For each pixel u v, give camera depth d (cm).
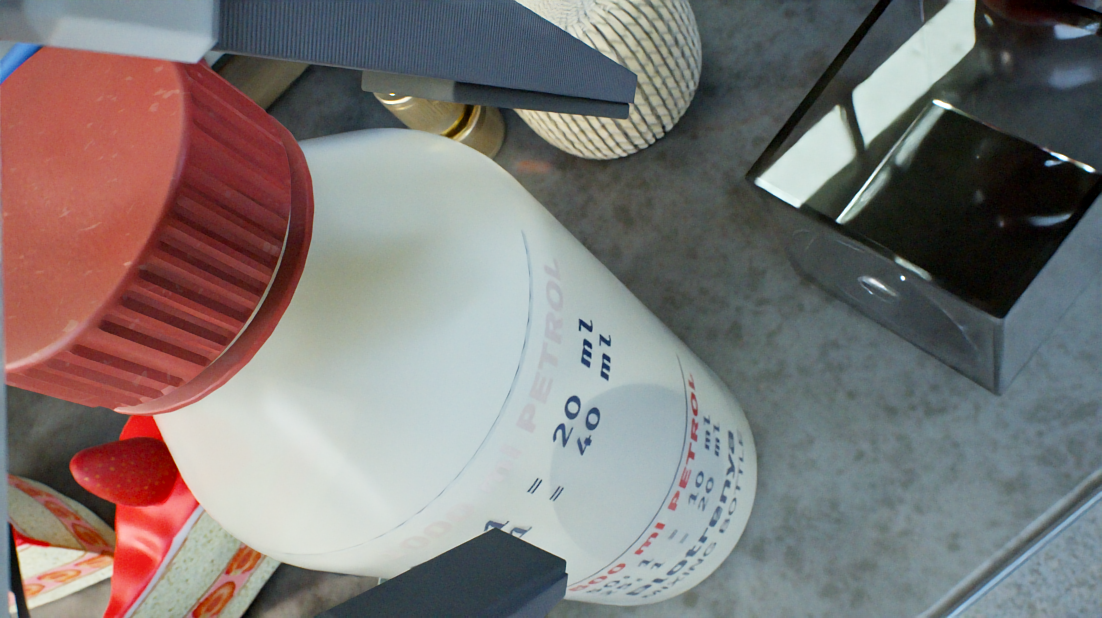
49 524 38.3
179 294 11.4
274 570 37.0
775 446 30.0
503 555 12.3
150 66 11.9
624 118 10.9
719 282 32.7
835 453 29.1
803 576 28.4
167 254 11.0
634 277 34.3
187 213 11.2
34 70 13.2
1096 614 97.1
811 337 30.6
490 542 12.6
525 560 12.2
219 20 5.9
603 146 34.1
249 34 6.1
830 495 28.8
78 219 11.6
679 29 31.9
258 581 36.6
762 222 32.7
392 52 7.3
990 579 27.5
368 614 10.5
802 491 29.2
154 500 31.5
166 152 11.2
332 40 6.8
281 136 13.9
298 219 13.1
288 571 37.0
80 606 41.5
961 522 26.9
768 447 30.1
